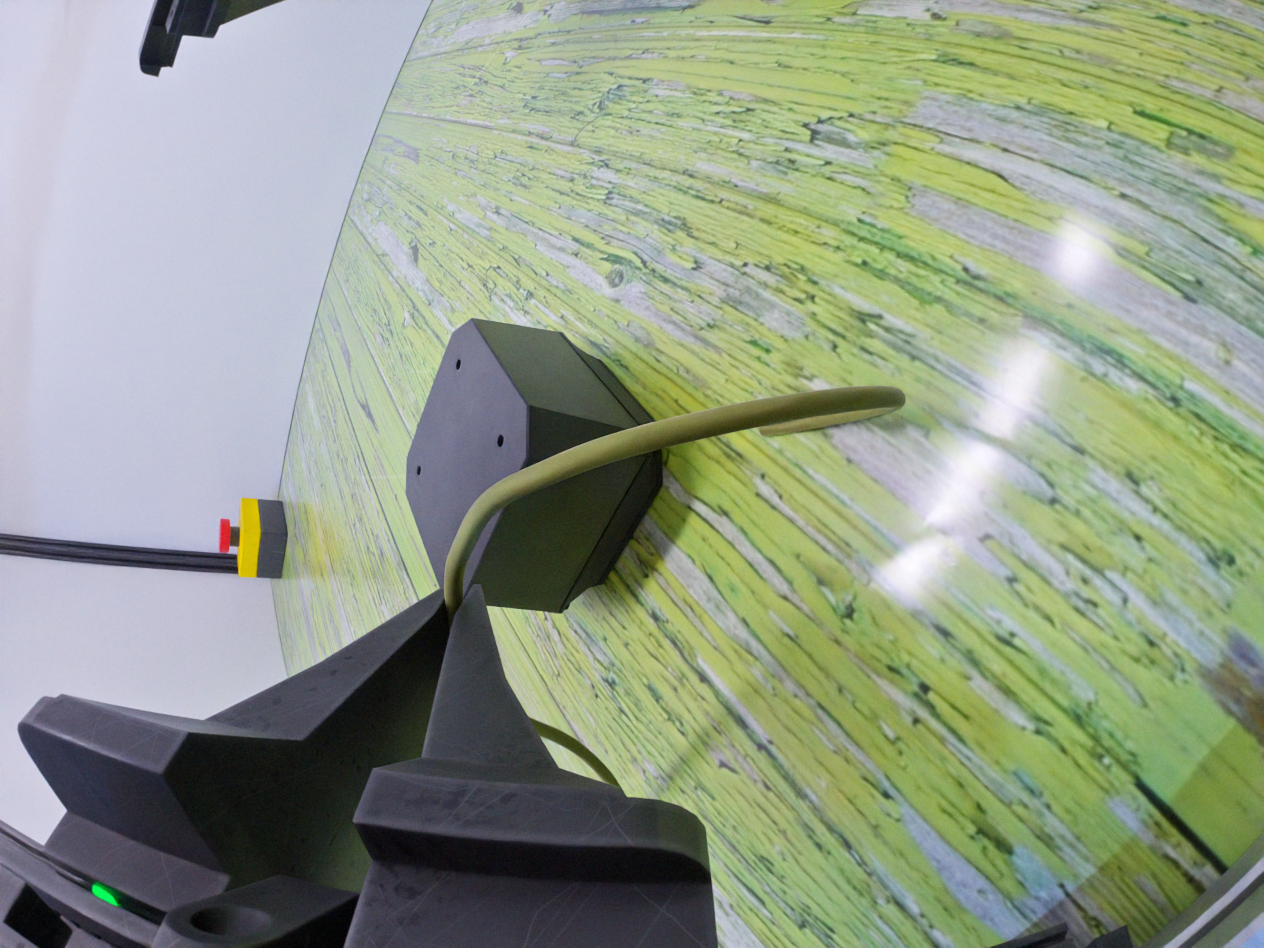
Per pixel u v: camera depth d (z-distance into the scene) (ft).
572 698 0.683
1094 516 0.304
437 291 1.118
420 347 1.151
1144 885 0.227
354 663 0.290
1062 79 0.309
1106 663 0.286
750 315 0.535
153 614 1.957
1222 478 0.240
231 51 1.433
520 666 0.773
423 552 1.045
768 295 0.521
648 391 0.631
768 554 0.499
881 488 0.426
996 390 0.362
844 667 0.432
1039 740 0.310
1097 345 0.307
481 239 0.991
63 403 1.675
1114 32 0.269
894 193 0.426
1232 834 0.191
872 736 0.405
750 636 0.504
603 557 0.622
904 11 0.409
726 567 0.532
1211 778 0.214
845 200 0.462
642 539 0.618
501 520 0.519
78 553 1.899
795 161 0.503
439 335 1.081
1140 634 0.271
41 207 1.309
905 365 0.417
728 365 0.551
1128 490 0.288
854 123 0.455
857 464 0.443
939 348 0.396
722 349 0.558
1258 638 0.210
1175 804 0.228
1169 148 0.255
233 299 1.901
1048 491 0.330
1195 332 0.254
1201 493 0.250
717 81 0.587
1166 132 0.254
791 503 0.486
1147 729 0.256
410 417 1.152
